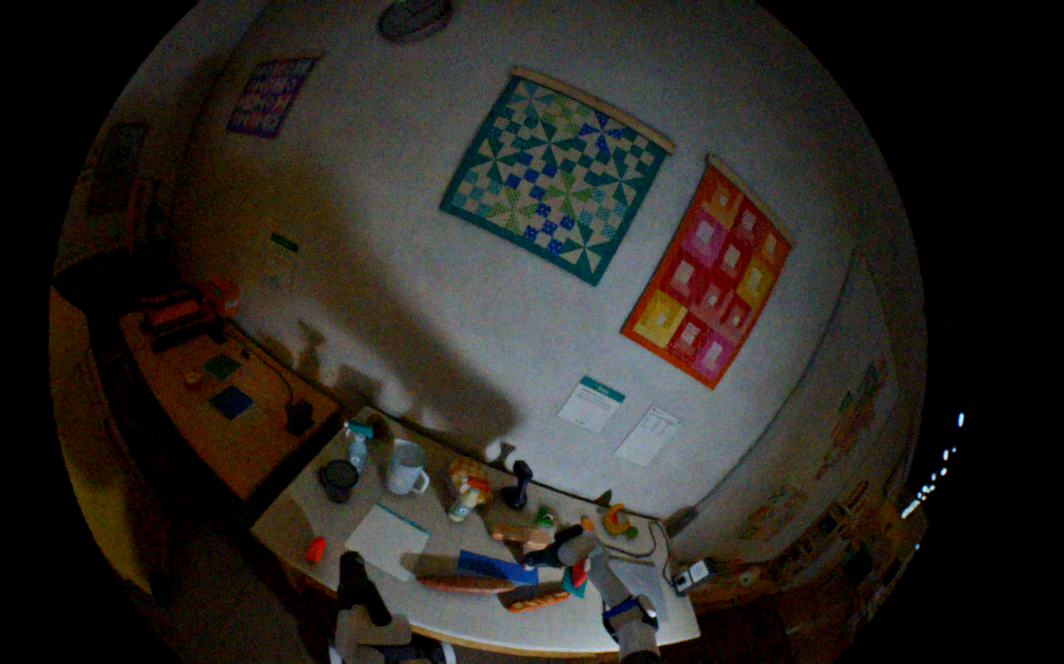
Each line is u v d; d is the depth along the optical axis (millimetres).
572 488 1229
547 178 817
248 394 863
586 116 730
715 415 1048
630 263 892
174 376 618
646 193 797
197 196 887
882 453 1079
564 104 722
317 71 684
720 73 572
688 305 901
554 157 791
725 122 659
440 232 914
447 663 661
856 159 476
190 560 417
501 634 499
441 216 896
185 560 390
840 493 1261
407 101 756
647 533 1124
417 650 674
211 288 814
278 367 1102
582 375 1036
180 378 639
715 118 662
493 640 474
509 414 1116
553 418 1106
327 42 621
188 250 1008
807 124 535
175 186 833
